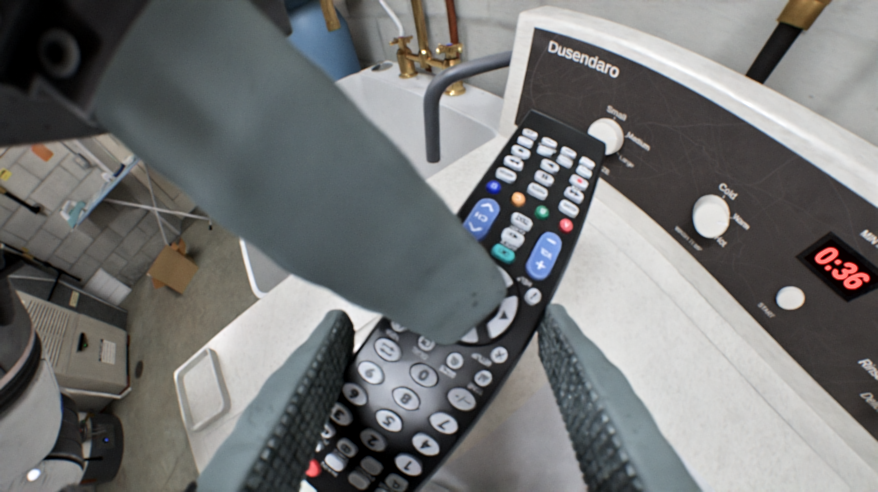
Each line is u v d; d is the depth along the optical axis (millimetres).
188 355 1166
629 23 206
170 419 932
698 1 124
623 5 194
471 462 139
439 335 54
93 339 930
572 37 179
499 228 96
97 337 970
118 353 1089
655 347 152
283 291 253
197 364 216
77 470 54
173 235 1775
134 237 1460
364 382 79
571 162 104
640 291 180
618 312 176
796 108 71
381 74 649
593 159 106
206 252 1608
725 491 73
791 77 91
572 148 109
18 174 562
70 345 746
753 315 124
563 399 59
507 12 346
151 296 1485
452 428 70
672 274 196
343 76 734
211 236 1692
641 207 210
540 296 83
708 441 98
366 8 630
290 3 508
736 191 118
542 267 87
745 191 111
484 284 51
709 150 127
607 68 171
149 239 1591
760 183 99
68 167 804
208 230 1742
